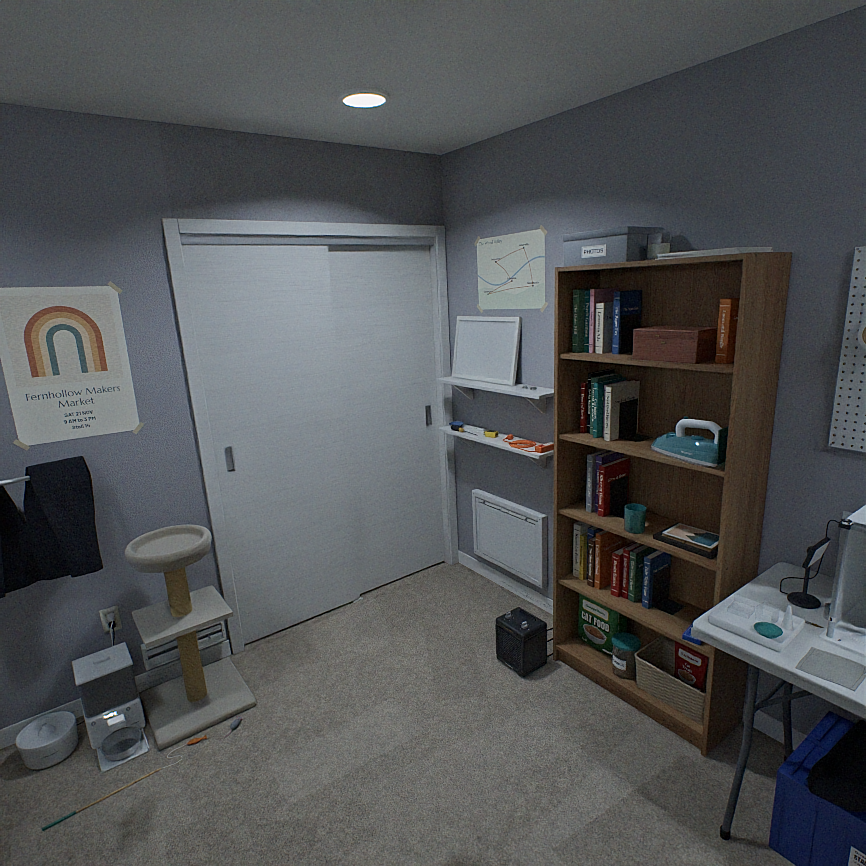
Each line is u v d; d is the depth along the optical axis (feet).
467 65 6.072
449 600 10.685
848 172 5.482
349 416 10.152
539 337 9.075
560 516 8.259
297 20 4.888
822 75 5.501
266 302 8.778
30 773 7.227
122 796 6.819
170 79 6.058
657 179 7.014
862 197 5.432
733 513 6.231
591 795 6.515
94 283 7.359
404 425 10.910
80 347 7.388
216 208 8.072
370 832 6.205
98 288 7.391
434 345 10.995
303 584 10.057
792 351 6.171
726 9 5.095
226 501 8.958
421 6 4.751
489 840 6.050
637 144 7.136
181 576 7.752
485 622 9.935
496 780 6.772
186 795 6.786
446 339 10.870
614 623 8.241
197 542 7.541
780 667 4.905
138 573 8.317
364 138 8.779
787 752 6.735
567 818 6.253
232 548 9.154
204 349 8.355
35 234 6.911
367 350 10.133
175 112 7.131
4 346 6.920
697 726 7.057
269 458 9.259
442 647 9.307
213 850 6.097
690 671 7.549
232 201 8.183
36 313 7.050
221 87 6.357
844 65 5.353
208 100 6.755
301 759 7.219
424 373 10.975
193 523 8.665
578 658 8.425
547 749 7.182
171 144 7.601
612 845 5.933
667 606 7.636
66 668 7.970
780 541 6.663
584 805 6.397
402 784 6.782
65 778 7.122
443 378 10.602
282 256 8.800
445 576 11.575
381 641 9.547
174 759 7.324
